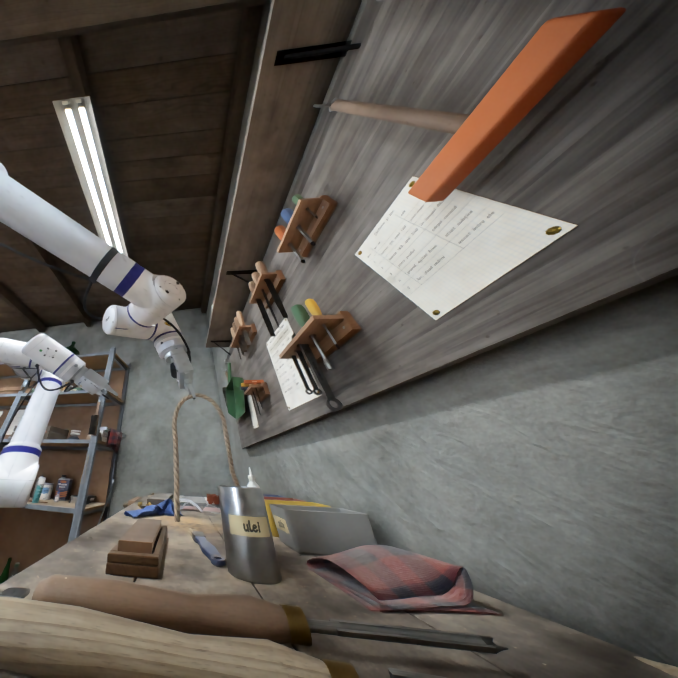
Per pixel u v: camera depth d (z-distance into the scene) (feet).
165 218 6.186
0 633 0.496
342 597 0.862
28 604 0.542
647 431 0.615
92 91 4.055
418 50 1.067
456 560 1.051
